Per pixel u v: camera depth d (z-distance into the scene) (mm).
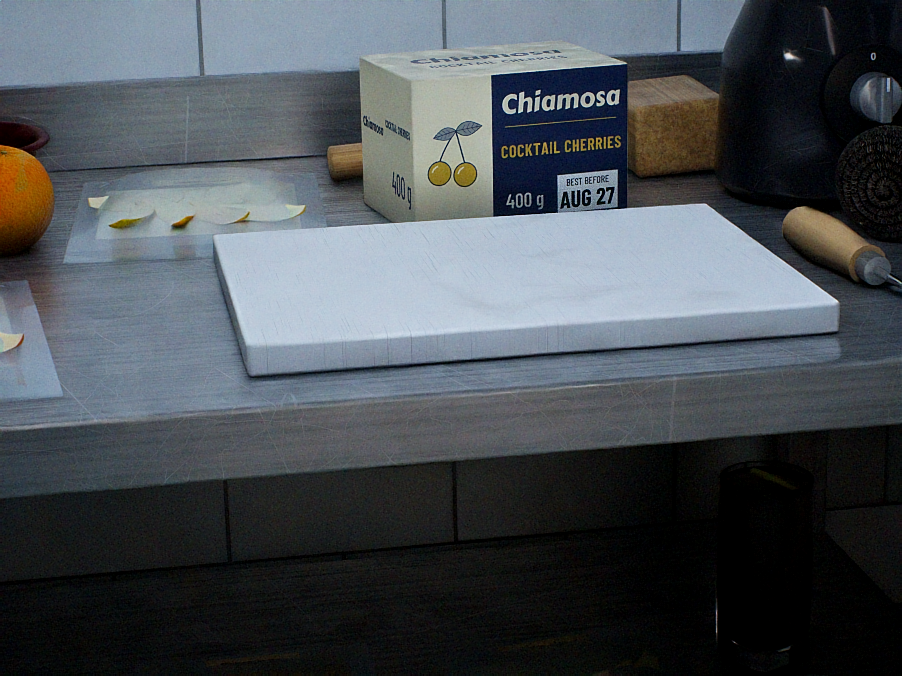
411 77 1410
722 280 1235
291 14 1706
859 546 1941
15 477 1076
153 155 1684
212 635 1650
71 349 1197
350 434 1102
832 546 1797
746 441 1889
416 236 1356
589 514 1881
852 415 1152
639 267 1268
